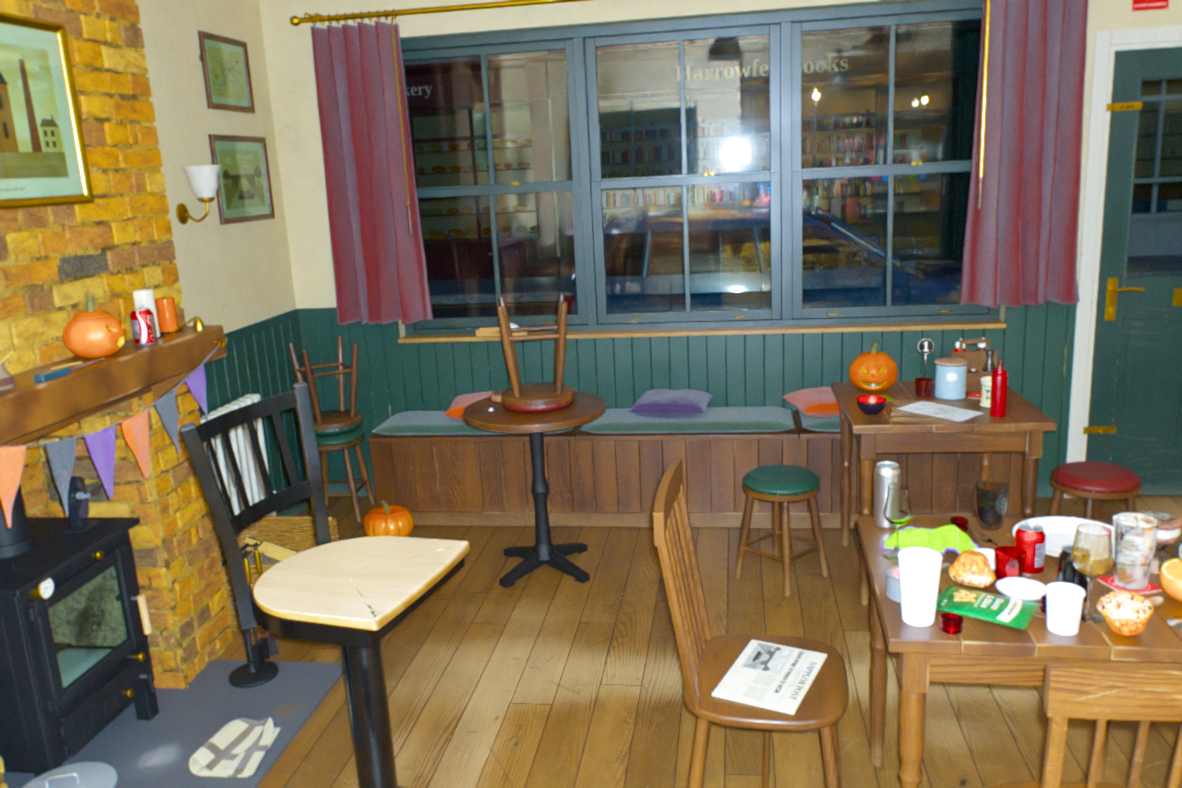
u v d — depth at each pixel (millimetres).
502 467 4649
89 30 2899
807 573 4004
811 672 2373
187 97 4086
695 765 2289
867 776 2687
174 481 3300
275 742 2979
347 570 2452
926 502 4382
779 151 4664
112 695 2896
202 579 3461
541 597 3912
